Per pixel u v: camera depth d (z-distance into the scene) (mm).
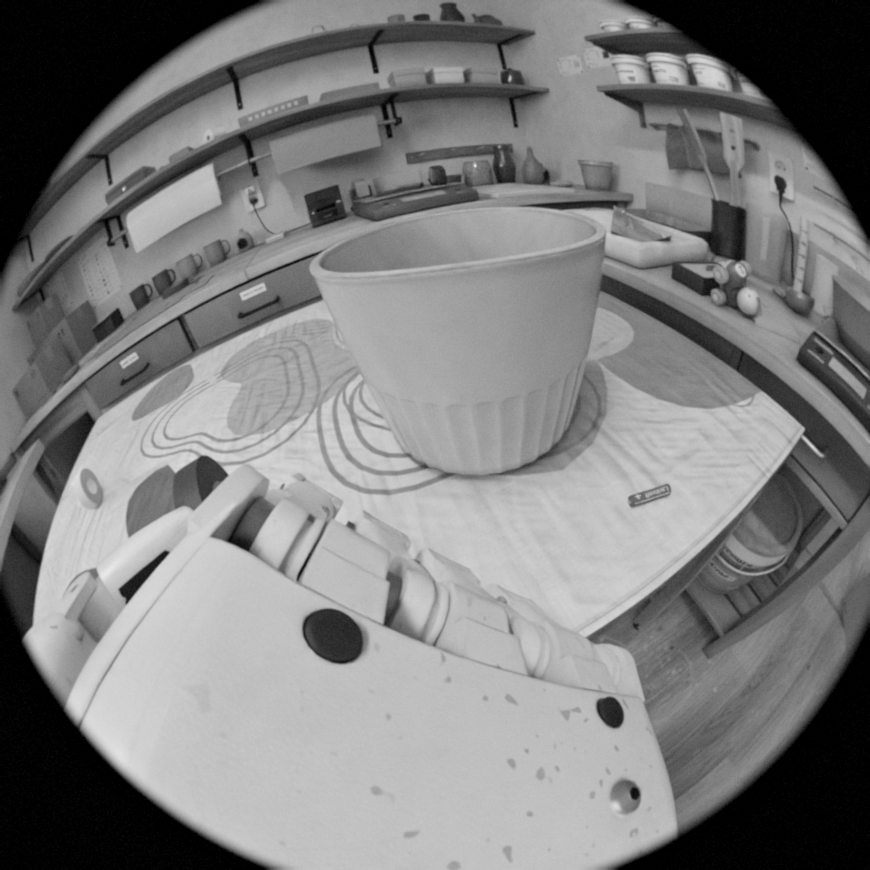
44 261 573
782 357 333
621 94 596
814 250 401
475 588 69
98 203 693
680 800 331
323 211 958
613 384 402
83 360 784
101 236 804
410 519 313
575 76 777
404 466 361
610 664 52
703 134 498
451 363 221
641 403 370
